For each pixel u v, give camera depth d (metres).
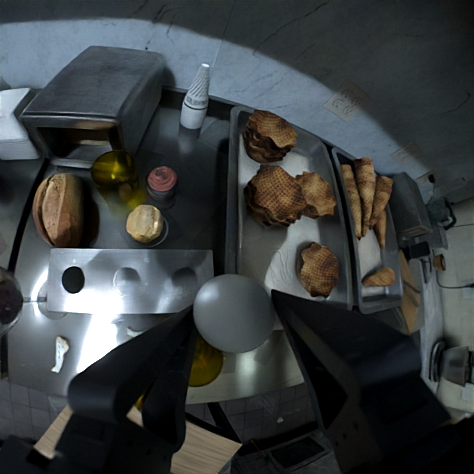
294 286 0.396
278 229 0.418
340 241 0.414
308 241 0.442
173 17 0.225
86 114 0.194
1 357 0.173
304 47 0.280
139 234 0.306
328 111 0.449
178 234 0.346
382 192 0.483
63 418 0.253
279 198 0.391
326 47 0.268
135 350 0.056
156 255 0.229
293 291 0.392
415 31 0.159
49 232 0.215
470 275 0.639
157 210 0.328
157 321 0.295
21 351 0.191
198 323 0.082
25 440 0.502
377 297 0.499
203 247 0.355
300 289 0.399
